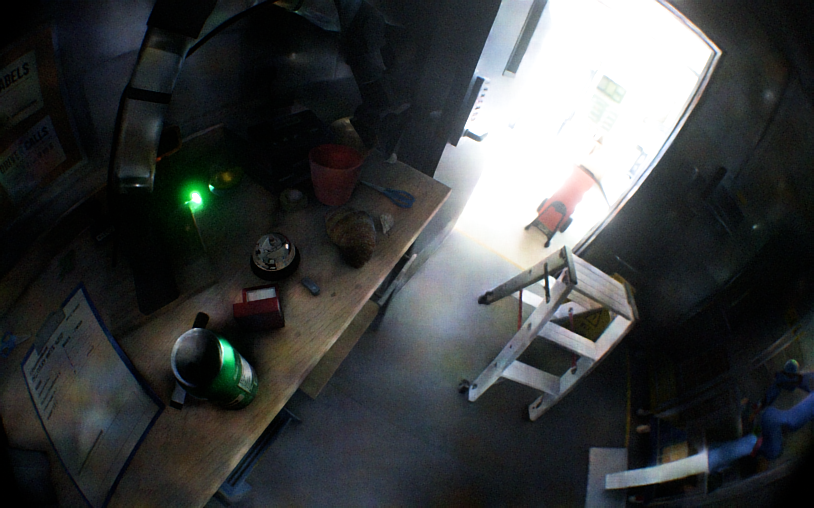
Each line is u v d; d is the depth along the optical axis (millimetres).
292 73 636
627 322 780
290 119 465
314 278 387
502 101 887
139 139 176
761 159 423
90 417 127
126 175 182
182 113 410
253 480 684
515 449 1019
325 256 420
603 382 1388
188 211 378
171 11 105
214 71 418
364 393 1077
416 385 1162
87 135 216
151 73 142
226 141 473
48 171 151
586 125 4012
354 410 1014
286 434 861
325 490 748
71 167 201
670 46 1212
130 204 203
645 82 2796
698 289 1074
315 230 451
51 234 192
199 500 146
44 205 166
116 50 180
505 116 1112
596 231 1412
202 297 309
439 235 1519
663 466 592
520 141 4436
